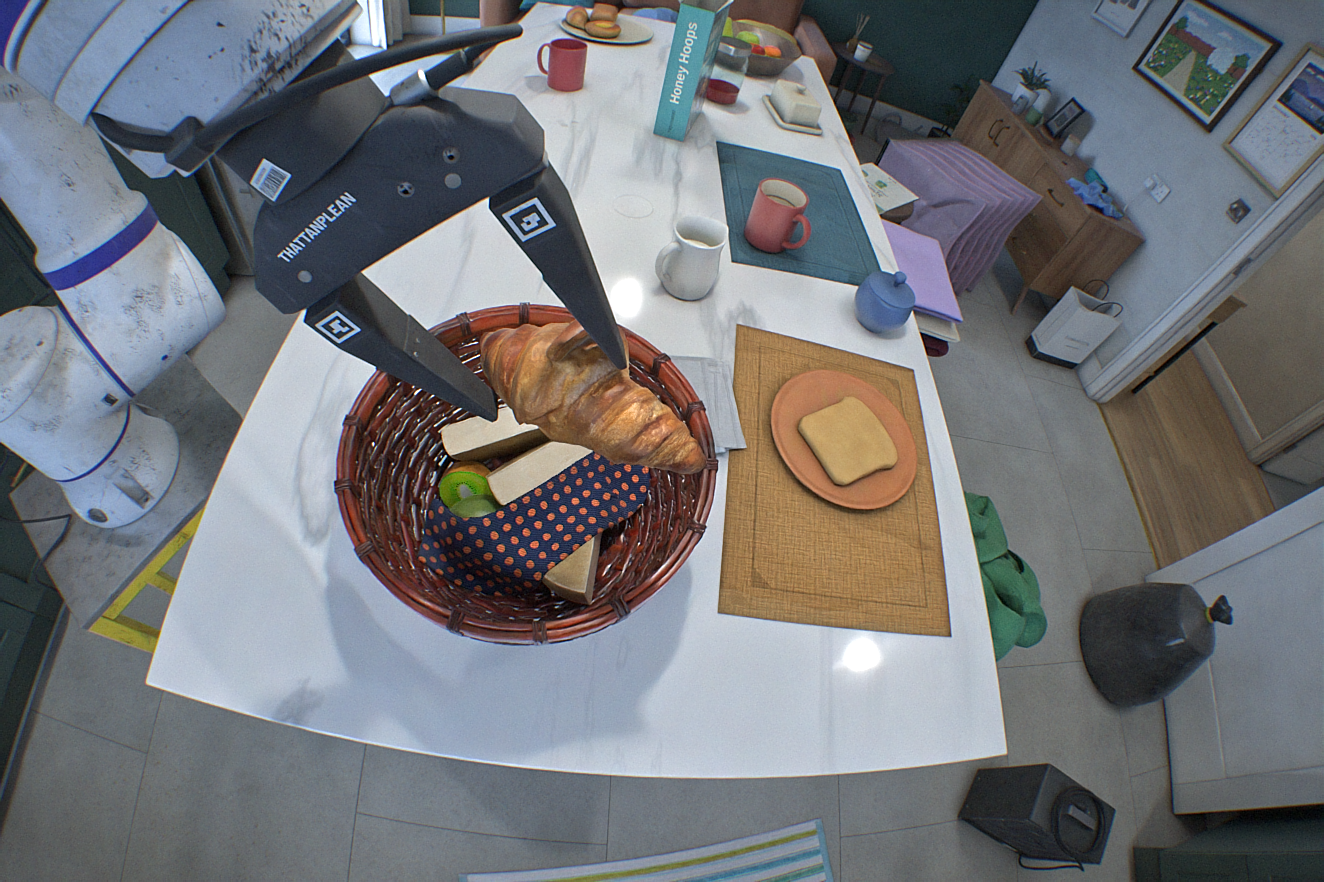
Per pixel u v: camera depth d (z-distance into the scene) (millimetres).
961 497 674
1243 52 1398
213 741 958
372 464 426
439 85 145
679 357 683
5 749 720
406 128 144
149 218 455
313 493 493
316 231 164
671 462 292
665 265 717
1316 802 876
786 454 630
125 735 882
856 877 1130
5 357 354
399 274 668
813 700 499
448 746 408
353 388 566
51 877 645
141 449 551
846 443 637
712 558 558
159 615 1059
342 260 178
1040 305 2738
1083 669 1579
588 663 476
